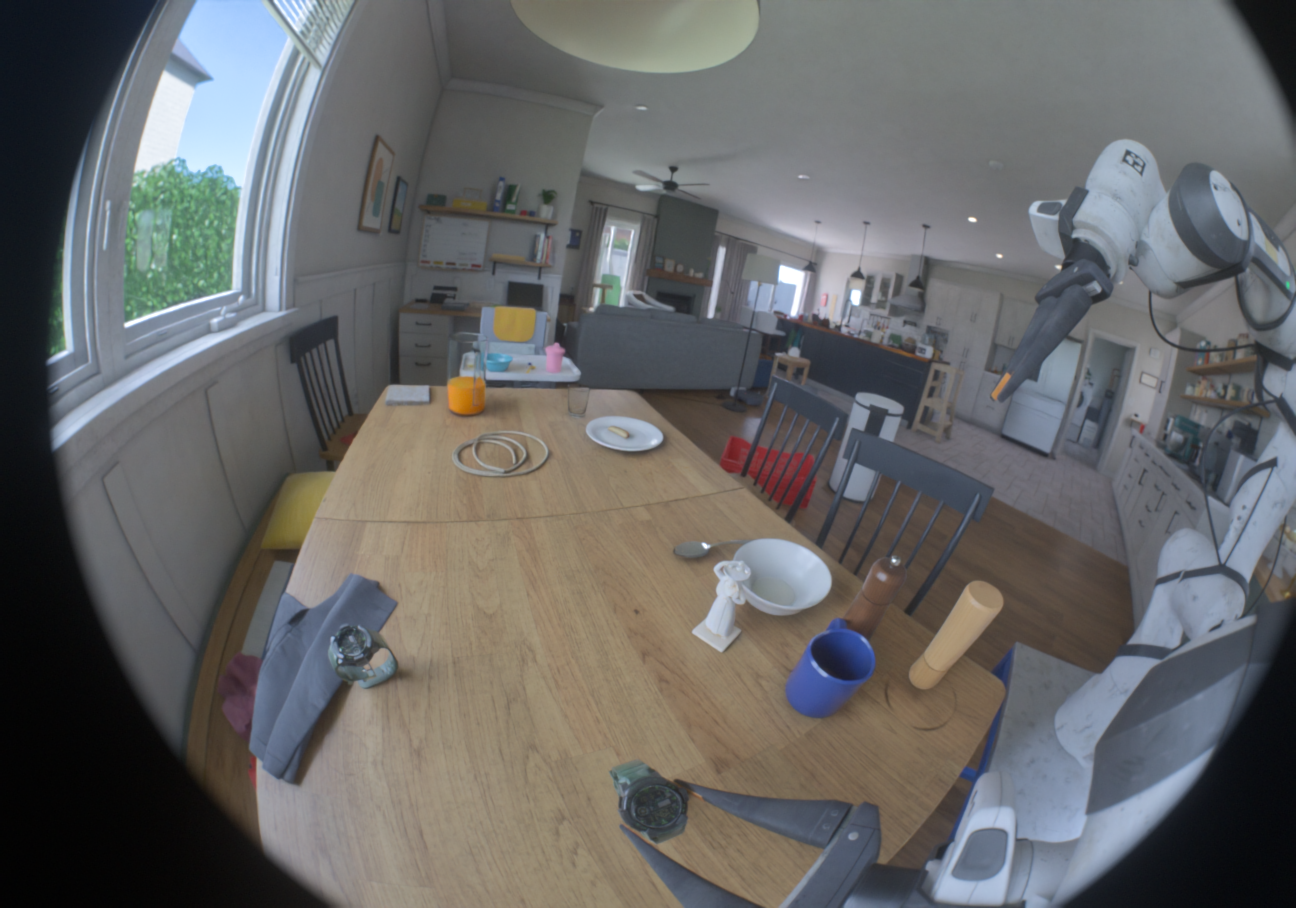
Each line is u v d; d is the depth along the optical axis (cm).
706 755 24.2
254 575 32.9
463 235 262.0
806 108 230.5
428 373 233.9
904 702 29.8
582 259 591.1
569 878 8.0
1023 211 252.9
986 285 526.2
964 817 5.1
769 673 36.1
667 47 59.7
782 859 11.7
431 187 235.3
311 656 16.3
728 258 737.2
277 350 67.0
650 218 633.5
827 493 237.4
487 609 36.9
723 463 221.2
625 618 42.3
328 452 87.3
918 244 544.6
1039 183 190.5
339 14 43.1
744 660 38.0
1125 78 49.6
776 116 256.4
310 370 93.6
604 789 18.6
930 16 95.6
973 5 75.4
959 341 527.1
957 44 105.4
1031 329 26.3
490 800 13.6
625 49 59.5
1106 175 18.1
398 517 46.1
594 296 618.7
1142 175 14.6
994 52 96.4
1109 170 17.7
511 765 18.3
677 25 56.0
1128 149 15.4
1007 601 125.8
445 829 8.4
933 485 79.6
